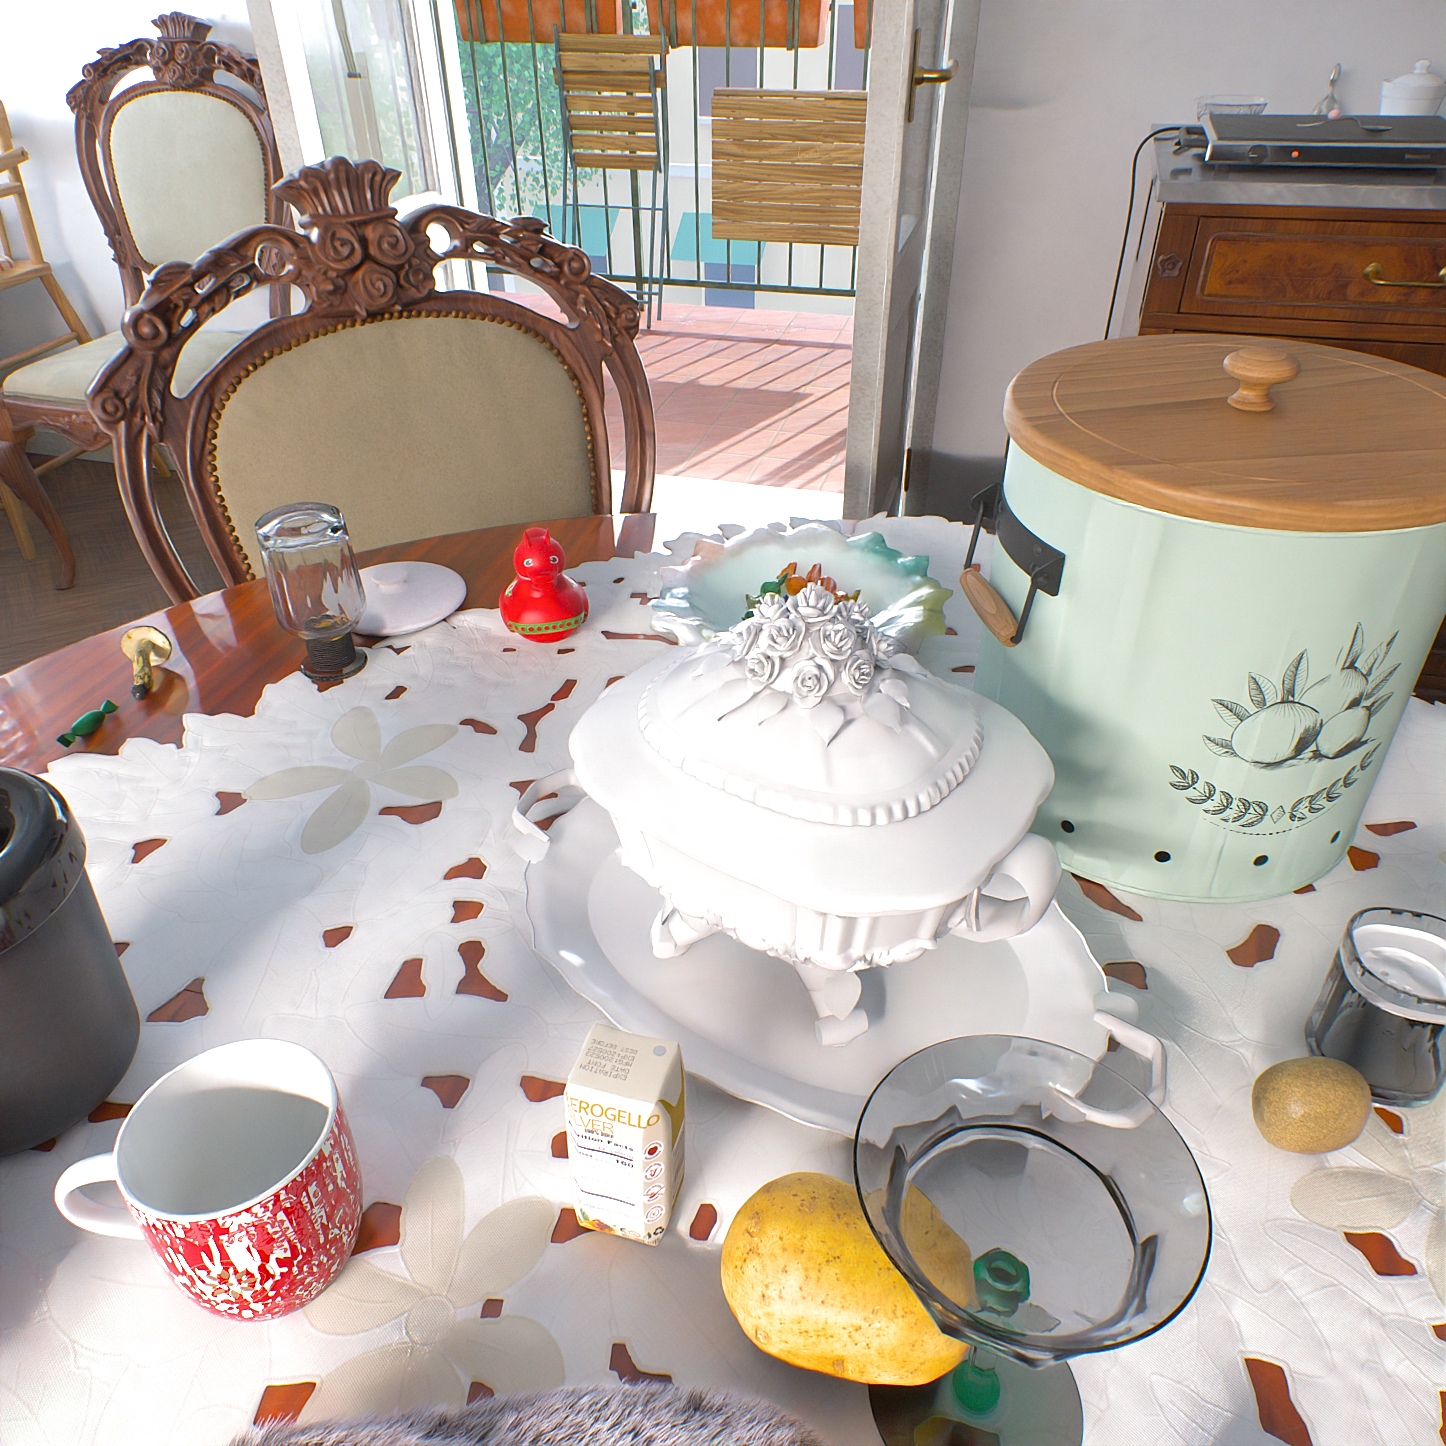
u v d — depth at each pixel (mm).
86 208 2832
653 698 575
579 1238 521
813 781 513
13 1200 542
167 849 740
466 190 2801
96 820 764
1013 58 2135
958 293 2389
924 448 2595
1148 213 2084
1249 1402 464
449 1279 507
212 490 1086
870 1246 446
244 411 1076
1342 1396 466
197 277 1031
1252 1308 494
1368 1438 454
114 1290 506
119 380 1014
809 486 3077
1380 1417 460
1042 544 634
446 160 2490
